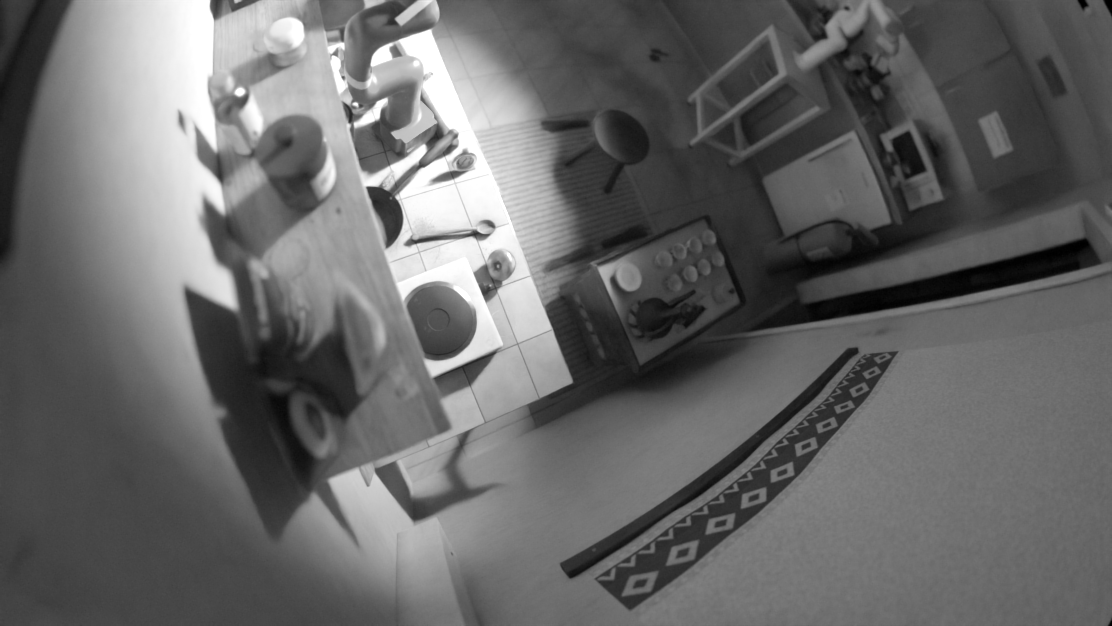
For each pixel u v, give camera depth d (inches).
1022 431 9.97
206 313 12.34
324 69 19.47
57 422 3.53
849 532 15.22
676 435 41.30
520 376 40.01
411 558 25.87
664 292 58.94
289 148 14.73
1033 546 4.59
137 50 7.67
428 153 36.97
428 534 29.49
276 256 17.78
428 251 38.97
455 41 74.14
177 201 11.45
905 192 60.36
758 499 23.21
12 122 2.02
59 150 4.22
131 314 7.21
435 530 29.91
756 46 64.82
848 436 23.45
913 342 29.86
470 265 40.00
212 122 16.88
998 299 23.14
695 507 26.10
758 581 15.94
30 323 3.28
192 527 6.74
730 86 88.78
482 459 61.85
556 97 78.89
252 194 17.66
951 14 30.97
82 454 3.98
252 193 17.67
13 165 2.31
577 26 84.19
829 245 69.43
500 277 38.92
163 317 8.98
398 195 38.77
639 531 25.79
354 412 18.05
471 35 75.43
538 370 40.61
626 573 22.11
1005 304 21.35
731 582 17.00
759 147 79.81
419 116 37.20
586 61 82.91
